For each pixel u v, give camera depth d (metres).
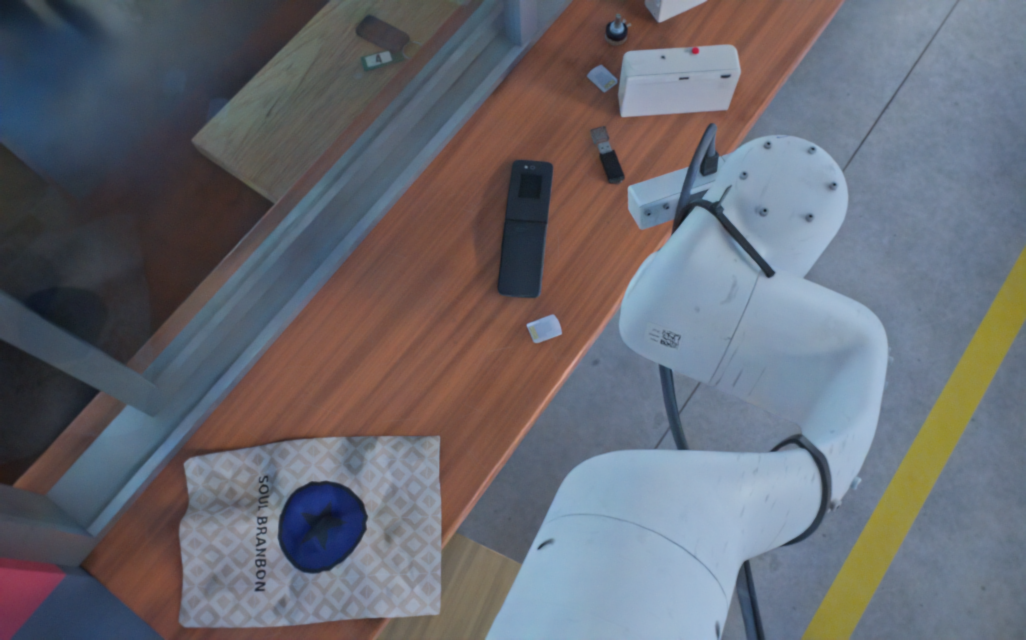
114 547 0.724
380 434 0.757
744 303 0.413
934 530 1.716
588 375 1.843
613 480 0.325
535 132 0.868
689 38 0.908
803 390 0.412
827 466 0.349
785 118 2.071
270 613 0.702
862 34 2.158
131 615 0.832
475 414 0.762
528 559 0.322
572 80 0.890
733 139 0.862
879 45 2.145
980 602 1.666
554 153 0.859
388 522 0.724
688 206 0.454
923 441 1.781
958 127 2.056
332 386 0.773
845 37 2.156
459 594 0.875
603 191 0.842
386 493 0.735
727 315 0.413
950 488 1.746
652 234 0.825
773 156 0.445
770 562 1.698
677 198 0.575
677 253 0.427
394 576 0.693
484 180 0.848
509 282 0.798
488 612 0.869
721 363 0.422
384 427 0.759
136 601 0.708
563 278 0.809
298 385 0.774
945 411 1.804
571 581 0.293
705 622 0.298
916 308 1.889
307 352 0.785
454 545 0.893
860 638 1.645
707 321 0.415
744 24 0.913
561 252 0.819
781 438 1.788
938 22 2.169
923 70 2.117
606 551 0.299
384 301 0.803
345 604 0.690
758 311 0.412
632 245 0.821
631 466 0.328
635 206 0.582
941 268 1.923
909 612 1.661
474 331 0.791
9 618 0.647
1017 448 1.774
